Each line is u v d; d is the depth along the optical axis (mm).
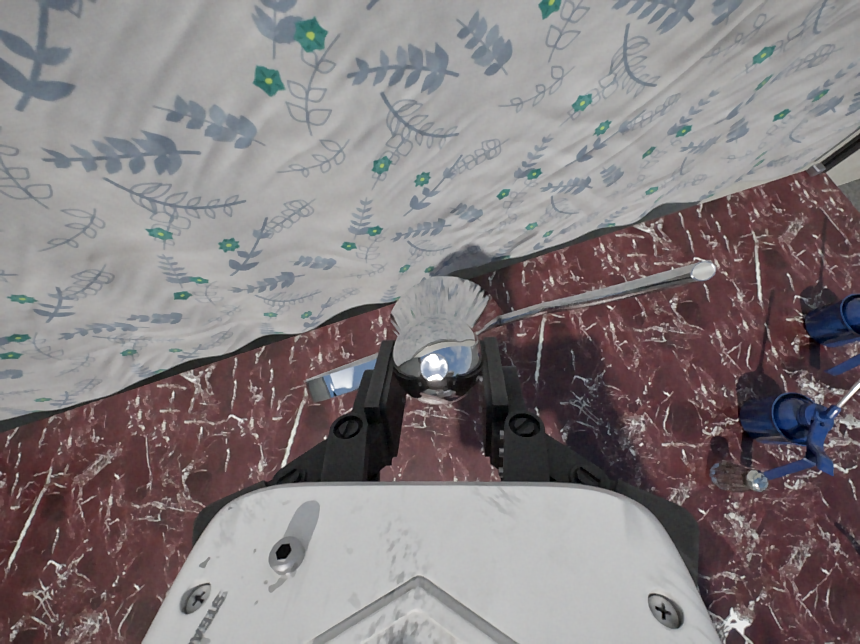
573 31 285
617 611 56
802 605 482
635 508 69
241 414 584
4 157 228
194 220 317
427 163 362
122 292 382
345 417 114
